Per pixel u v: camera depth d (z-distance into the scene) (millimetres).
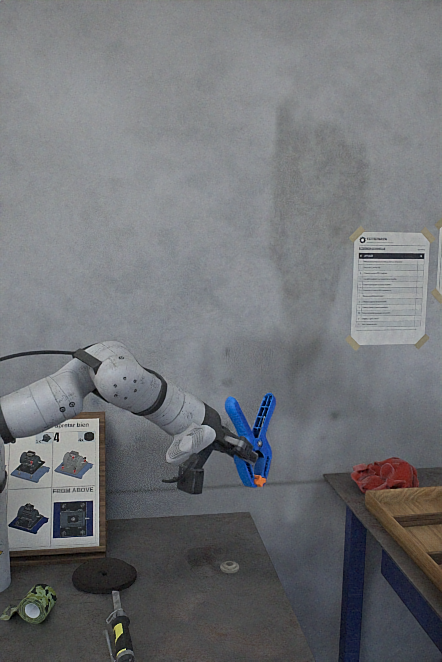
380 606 1767
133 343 1538
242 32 1464
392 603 1772
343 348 1627
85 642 1107
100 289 1505
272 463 1645
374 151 1559
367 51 1517
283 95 1502
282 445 1642
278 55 1486
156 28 1433
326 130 1532
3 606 1211
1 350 1490
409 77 1544
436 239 1621
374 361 1646
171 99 1463
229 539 1500
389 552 1244
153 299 1529
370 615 1766
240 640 1119
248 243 1545
